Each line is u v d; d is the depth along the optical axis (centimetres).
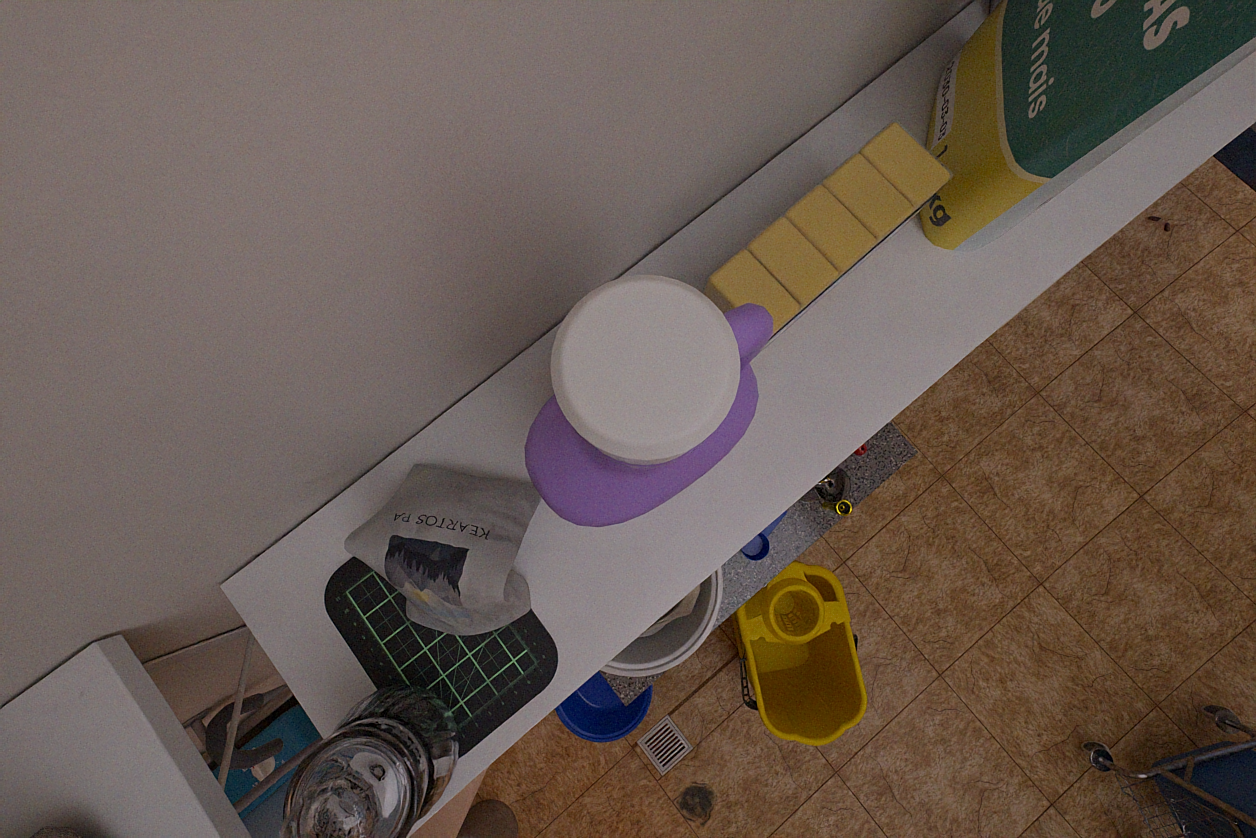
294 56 15.1
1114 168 48.2
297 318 23.7
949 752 193.3
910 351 45.7
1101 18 31.3
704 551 43.3
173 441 25.1
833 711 162.0
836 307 46.3
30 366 17.7
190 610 44.0
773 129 43.4
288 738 109.7
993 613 200.1
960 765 192.7
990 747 193.6
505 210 27.6
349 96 17.0
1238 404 211.9
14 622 29.3
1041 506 205.9
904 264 46.9
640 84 26.6
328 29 15.1
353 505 43.7
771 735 193.7
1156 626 199.9
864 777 191.9
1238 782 167.4
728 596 116.8
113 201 15.2
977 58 42.1
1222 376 213.4
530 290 37.5
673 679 196.2
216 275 19.2
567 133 25.9
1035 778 192.4
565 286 41.1
